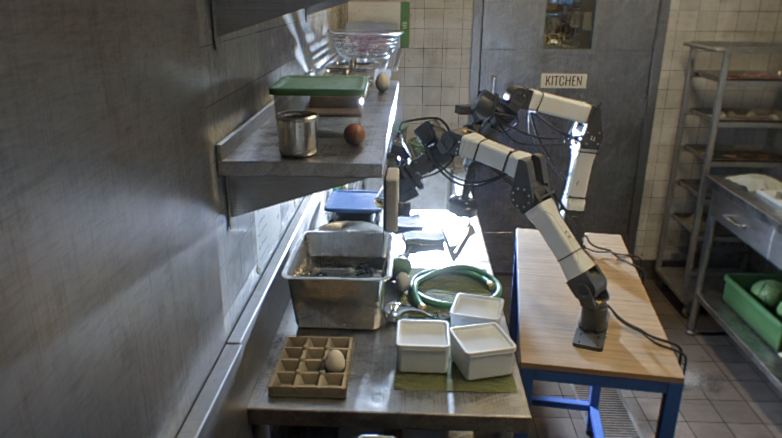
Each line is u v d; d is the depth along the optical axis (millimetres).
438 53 3421
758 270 3614
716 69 3391
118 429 787
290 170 1162
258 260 1500
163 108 908
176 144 960
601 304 1544
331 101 1630
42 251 617
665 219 3536
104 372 747
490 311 1548
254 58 1428
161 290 914
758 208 2514
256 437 1354
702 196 3103
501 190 3660
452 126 3549
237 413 1213
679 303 3502
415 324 1487
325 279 1518
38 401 615
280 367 1402
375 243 1814
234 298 1305
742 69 3386
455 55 3421
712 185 2896
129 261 808
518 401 1322
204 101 1085
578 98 3470
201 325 1093
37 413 614
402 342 1410
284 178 1229
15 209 573
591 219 3697
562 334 1566
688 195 3626
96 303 725
